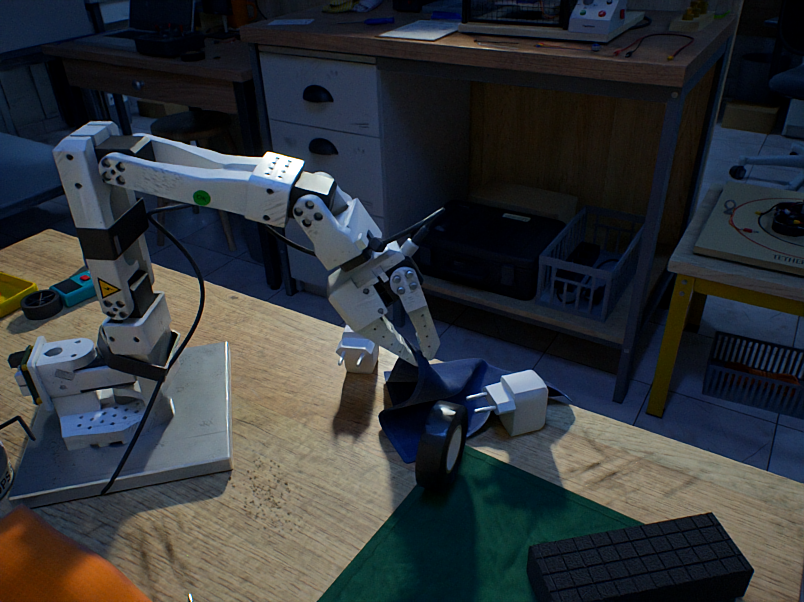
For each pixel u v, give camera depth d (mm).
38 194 2518
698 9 1536
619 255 1975
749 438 1617
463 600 451
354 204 499
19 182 2594
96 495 542
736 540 485
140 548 496
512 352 1942
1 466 539
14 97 3689
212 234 2671
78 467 547
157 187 454
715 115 1814
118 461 551
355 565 477
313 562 481
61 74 2327
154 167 447
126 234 501
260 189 447
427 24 1683
